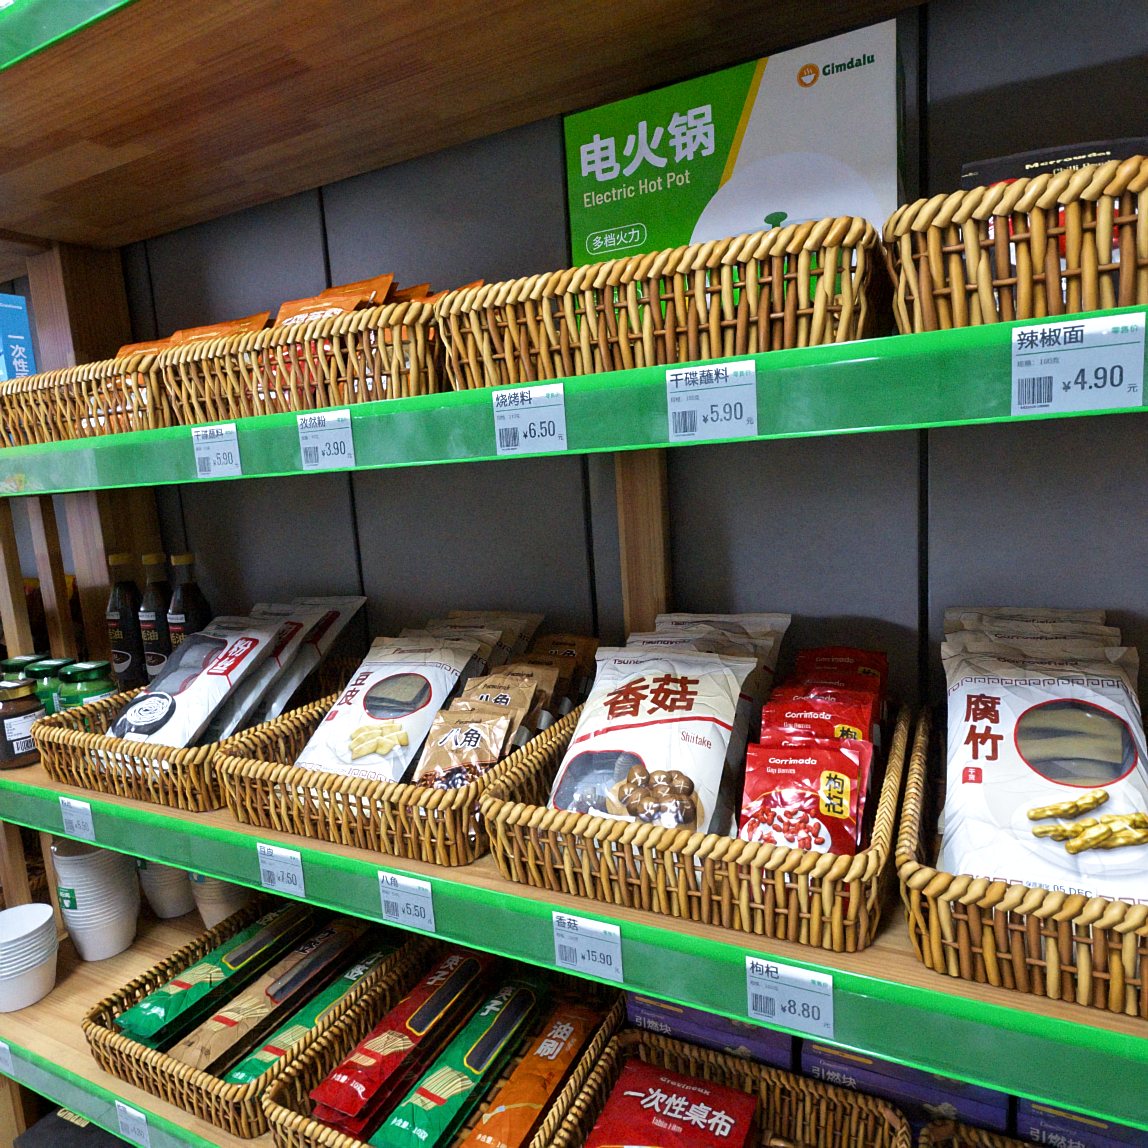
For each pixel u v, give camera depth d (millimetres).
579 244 789
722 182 716
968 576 840
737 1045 850
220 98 831
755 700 807
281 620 1068
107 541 1337
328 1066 920
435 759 755
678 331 497
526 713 788
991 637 727
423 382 607
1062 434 781
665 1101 806
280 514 1295
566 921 588
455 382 592
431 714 838
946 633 763
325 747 837
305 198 1168
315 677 1179
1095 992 450
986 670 644
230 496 1342
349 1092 847
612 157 759
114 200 1099
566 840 598
